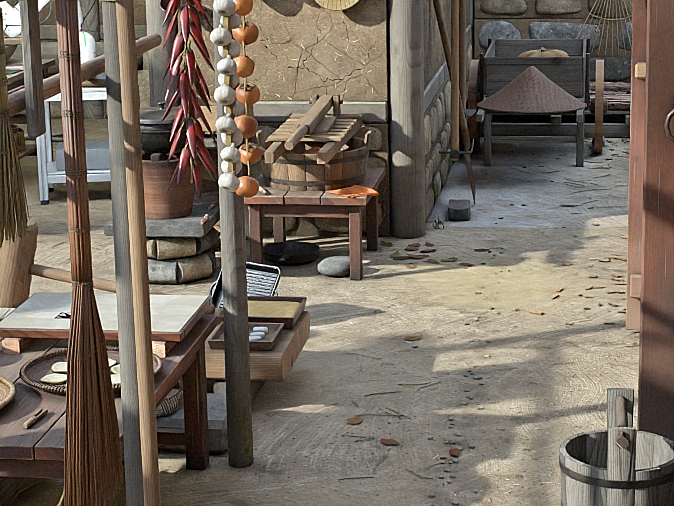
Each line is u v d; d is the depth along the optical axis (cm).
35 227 540.9
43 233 749.4
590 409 505.4
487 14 1009.3
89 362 290.2
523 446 475.8
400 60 708.3
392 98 715.1
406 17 703.7
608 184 830.7
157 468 335.6
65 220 774.2
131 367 353.6
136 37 1042.5
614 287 641.2
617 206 778.5
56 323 432.8
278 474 458.4
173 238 653.2
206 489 448.7
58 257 705.1
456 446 476.8
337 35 712.5
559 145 938.1
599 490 377.1
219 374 503.8
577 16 1001.8
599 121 889.1
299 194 654.2
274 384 534.5
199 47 369.1
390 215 731.2
